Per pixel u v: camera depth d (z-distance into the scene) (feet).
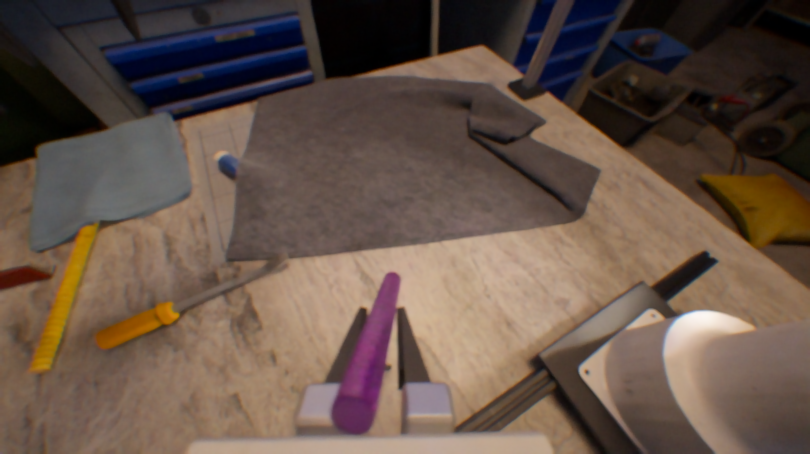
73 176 1.308
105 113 1.955
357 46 4.727
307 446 0.199
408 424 0.236
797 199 3.972
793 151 4.775
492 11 3.504
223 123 1.594
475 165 1.469
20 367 0.909
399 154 1.491
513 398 0.860
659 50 6.105
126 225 1.217
